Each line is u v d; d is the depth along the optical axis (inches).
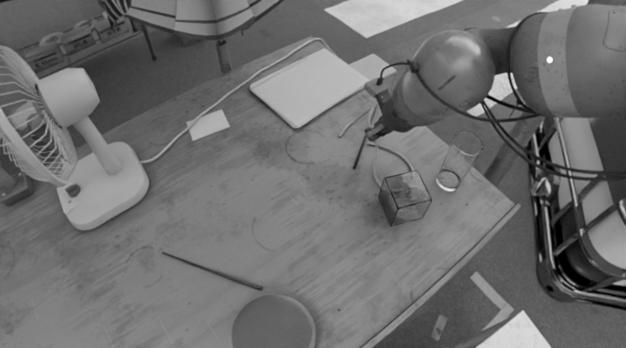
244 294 26.05
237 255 27.87
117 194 29.00
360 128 35.99
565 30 13.39
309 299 26.01
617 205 38.01
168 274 26.63
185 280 26.43
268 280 26.77
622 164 38.17
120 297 25.24
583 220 45.58
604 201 42.13
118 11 62.31
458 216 30.39
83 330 23.50
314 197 31.20
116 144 32.41
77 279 25.78
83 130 25.12
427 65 19.58
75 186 28.37
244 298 25.87
